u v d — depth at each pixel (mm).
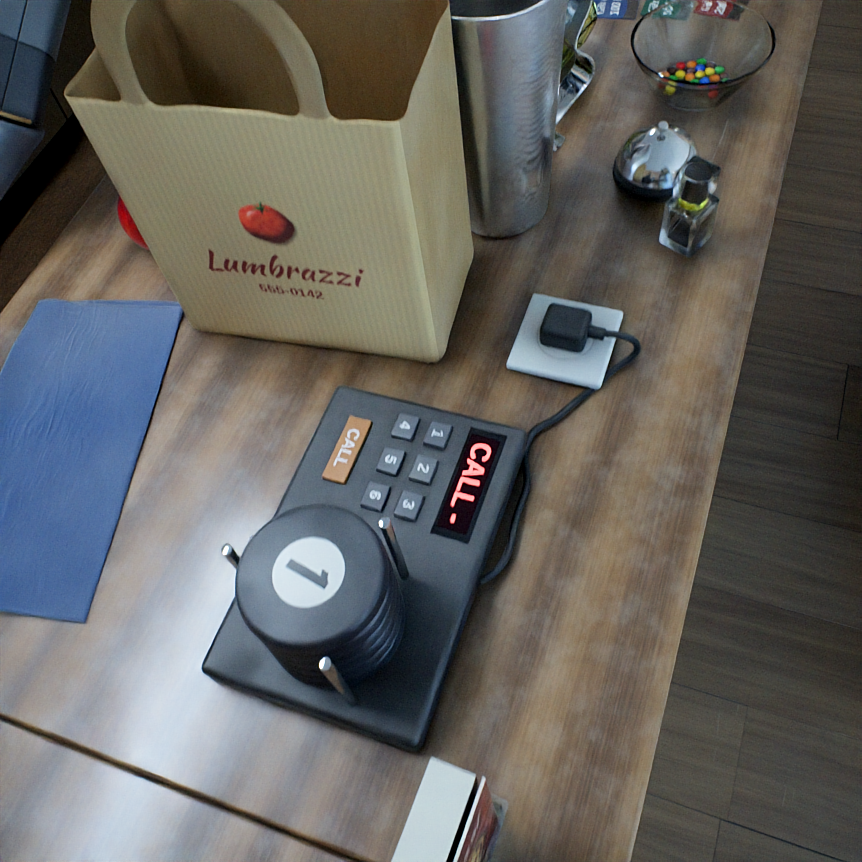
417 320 721
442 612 619
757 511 1654
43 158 2394
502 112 707
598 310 769
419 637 612
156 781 608
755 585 1579
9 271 2206
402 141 564
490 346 775
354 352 787
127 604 679
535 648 628
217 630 660
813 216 2027
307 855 571
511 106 703
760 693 1479
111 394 787
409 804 581
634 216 840
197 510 717
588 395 735
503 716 605
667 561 652
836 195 2054
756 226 817
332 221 644
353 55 677
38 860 587
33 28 792
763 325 1879
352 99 714
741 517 1651
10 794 612
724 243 810
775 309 1898
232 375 788
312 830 579
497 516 657
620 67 958
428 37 649
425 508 663
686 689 1495
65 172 2388
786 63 934
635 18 1001
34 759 623
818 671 1488
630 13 1007
